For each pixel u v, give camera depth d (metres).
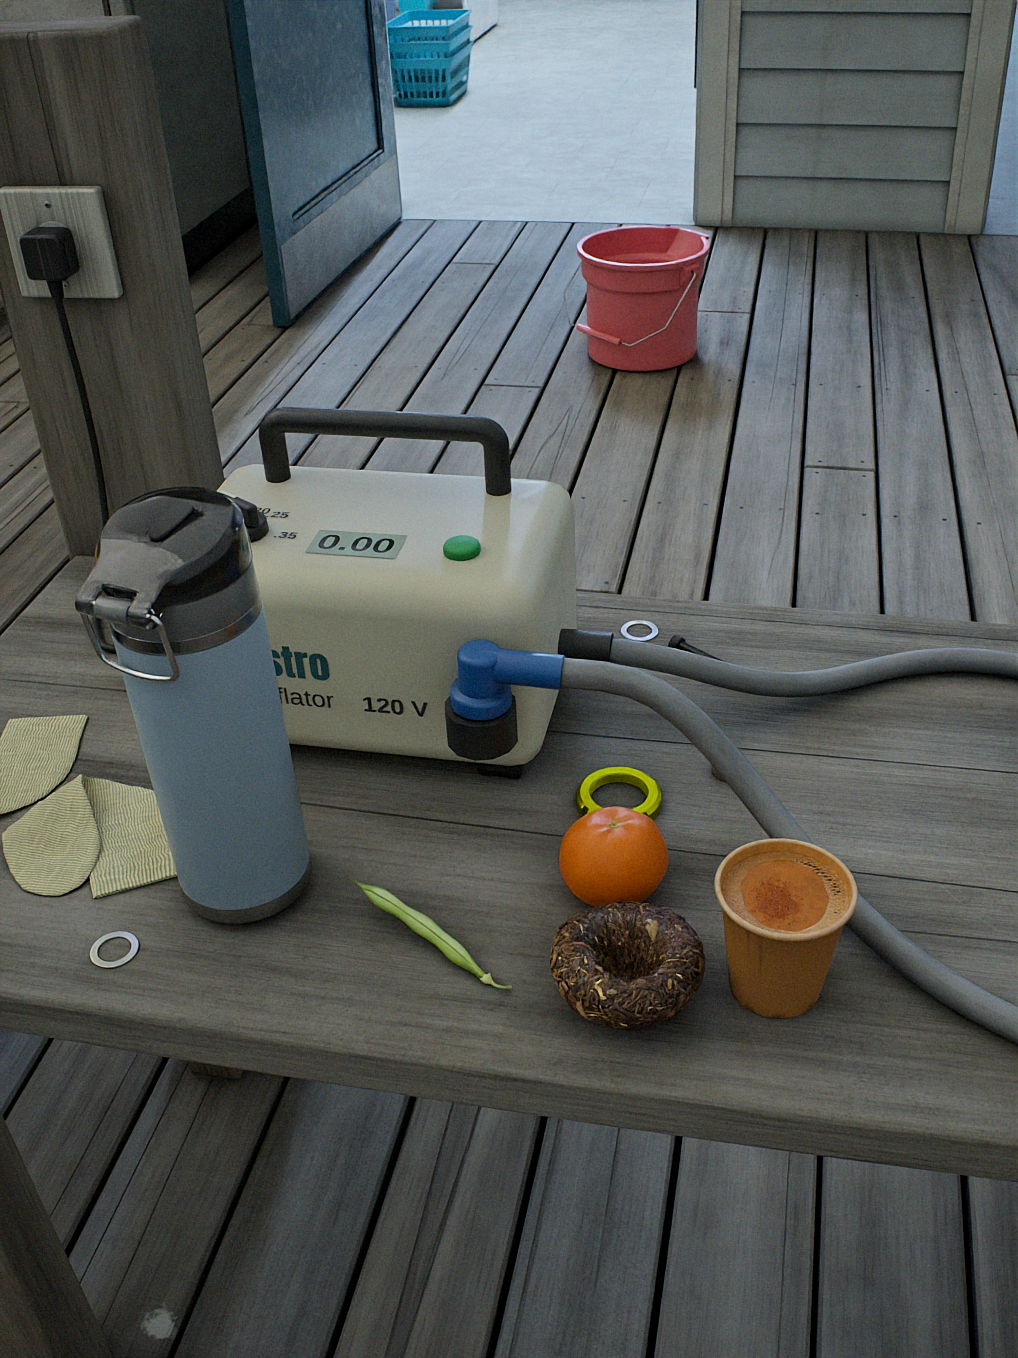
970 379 2.912
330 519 0.873
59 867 0.821
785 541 2.354
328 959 0.754
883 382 2.914
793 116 3.692
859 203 3.797
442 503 0.885
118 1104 1.418
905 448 2.640
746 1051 0.688
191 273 3.764
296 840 0.768
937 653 0.947
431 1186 1.323
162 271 1.001
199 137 3.688
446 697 0.837
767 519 2.423
